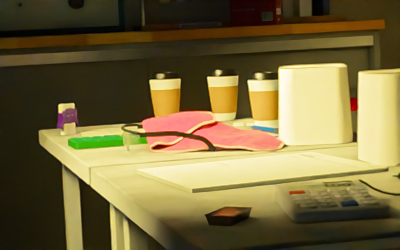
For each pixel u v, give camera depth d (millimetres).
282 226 1082
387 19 3778
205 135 1806
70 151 1835
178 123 1824
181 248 1070
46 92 3045
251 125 2121
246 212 1126
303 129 1752
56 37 3009
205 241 1026
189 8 3594
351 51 3298
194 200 1266
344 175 1398
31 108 3038
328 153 1639
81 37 3027
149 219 1212
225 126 1835
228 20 3632
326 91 1747
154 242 3161
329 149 1687
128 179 1466
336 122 1748
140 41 3070
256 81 2029
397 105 1457
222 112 2245
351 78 3305
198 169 1487
